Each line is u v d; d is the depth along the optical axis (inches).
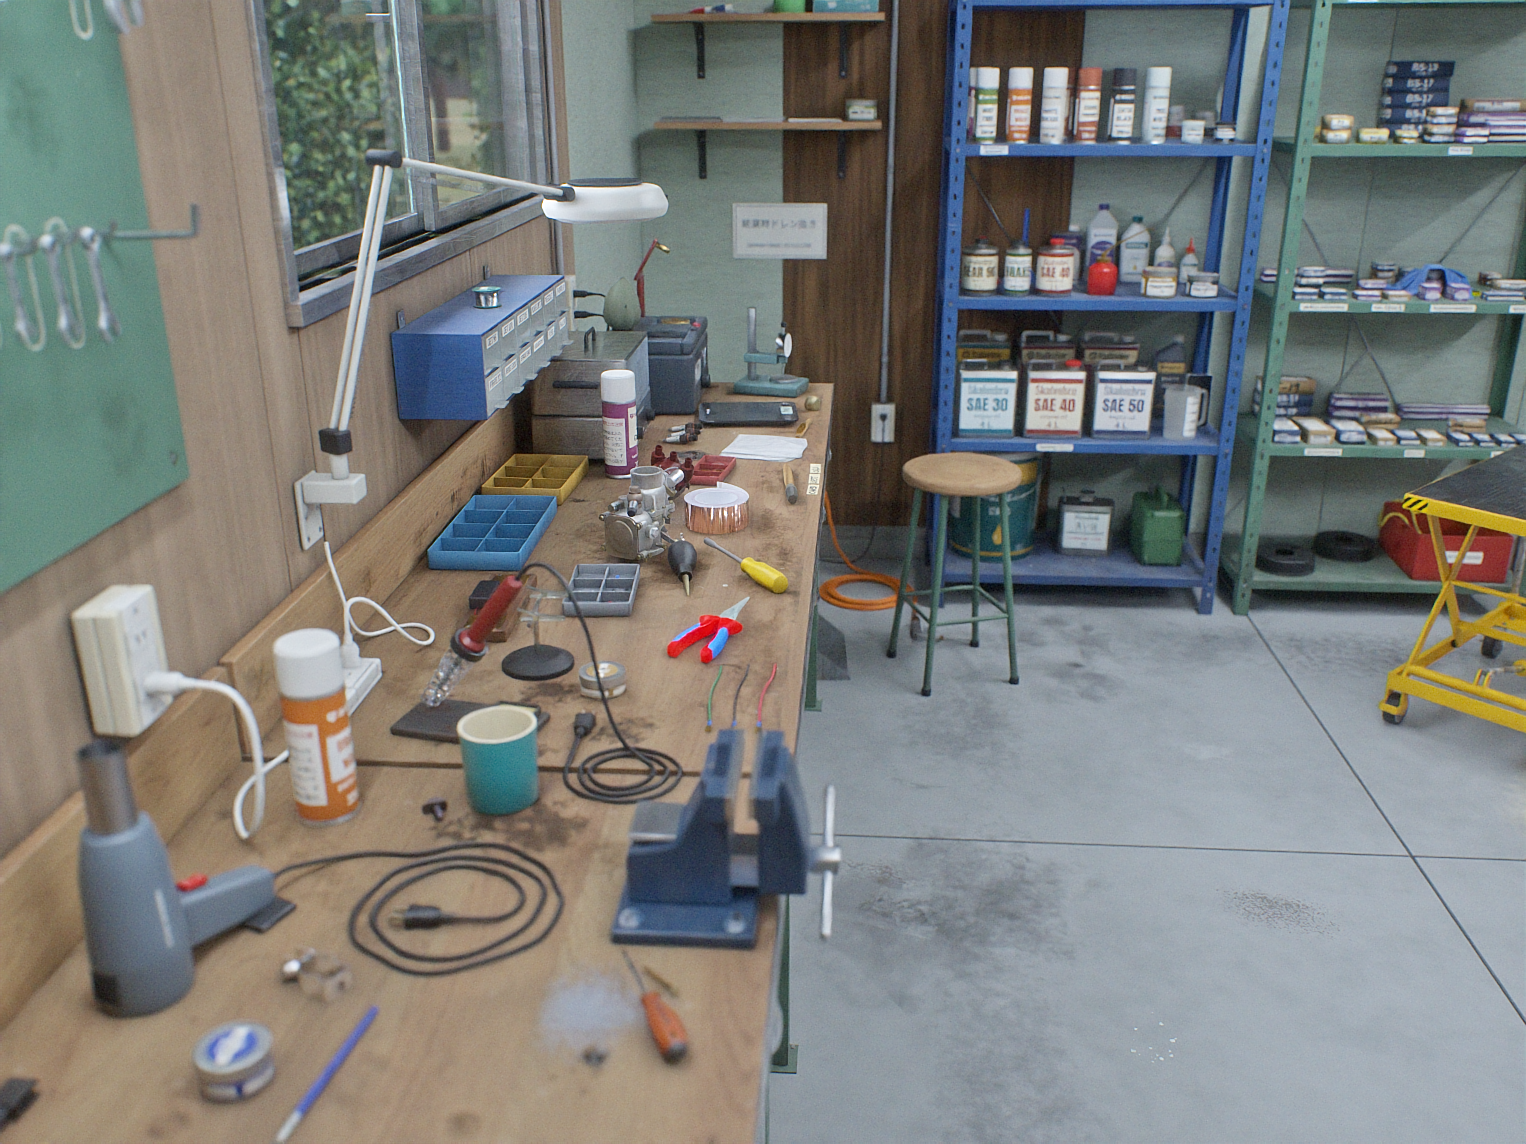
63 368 46.55
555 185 80.46
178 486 55.79
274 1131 39.52
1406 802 123.59
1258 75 159.07
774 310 173.24
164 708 51.48
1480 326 167.53
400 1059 42.35
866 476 180.34
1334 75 158.47
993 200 166.38
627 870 48.67
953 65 160.51
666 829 48.67
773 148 166.06
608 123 147.35
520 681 68.19
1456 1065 91.26
